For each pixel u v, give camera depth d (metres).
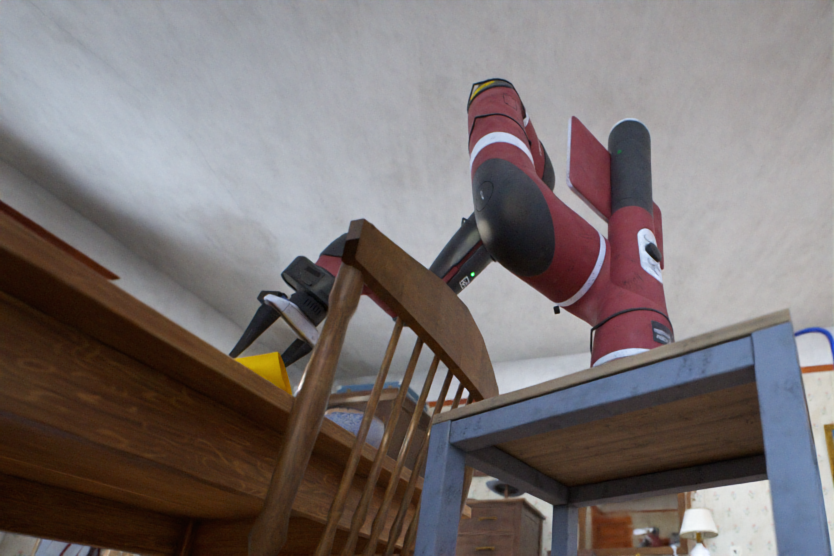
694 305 3.088
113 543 0.986
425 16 1.672
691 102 1.931
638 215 0.751
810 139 2.068
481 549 2.706
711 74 1.835
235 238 2.604
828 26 1.690
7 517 0.833
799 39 1.727
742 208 2.398
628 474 0.803
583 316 0.790
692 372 0.455
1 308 0.391
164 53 1.784
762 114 1.972
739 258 2.709
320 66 1.821
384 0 1.632
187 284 2.944
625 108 1.954
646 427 0.628
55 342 0.424
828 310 3.123
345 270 0.566
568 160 0.742
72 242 2.422
